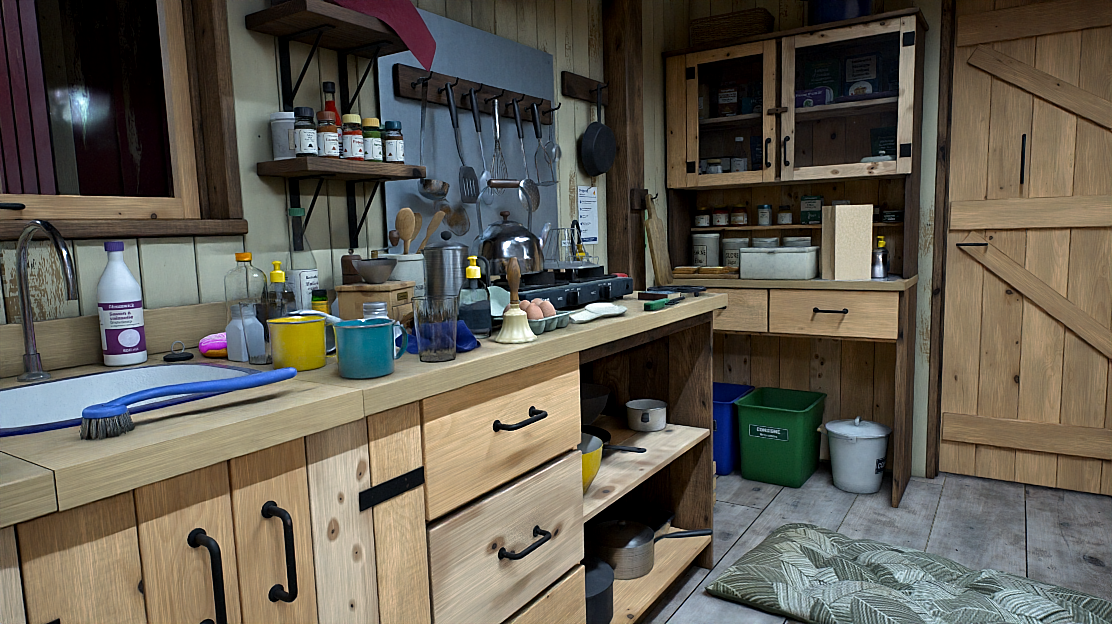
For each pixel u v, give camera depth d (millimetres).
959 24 2823
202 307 1386
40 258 1171
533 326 1396
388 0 1561
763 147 2938
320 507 940
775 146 2923
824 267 2825
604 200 2752
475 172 2070
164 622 770
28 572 661
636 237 2775
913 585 2008
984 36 2782
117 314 1184
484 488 1234
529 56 2271
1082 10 2608
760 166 3043
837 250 2743
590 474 1658
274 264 1445
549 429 1400
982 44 2792
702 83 3139
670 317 1813
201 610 806
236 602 842
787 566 2134
